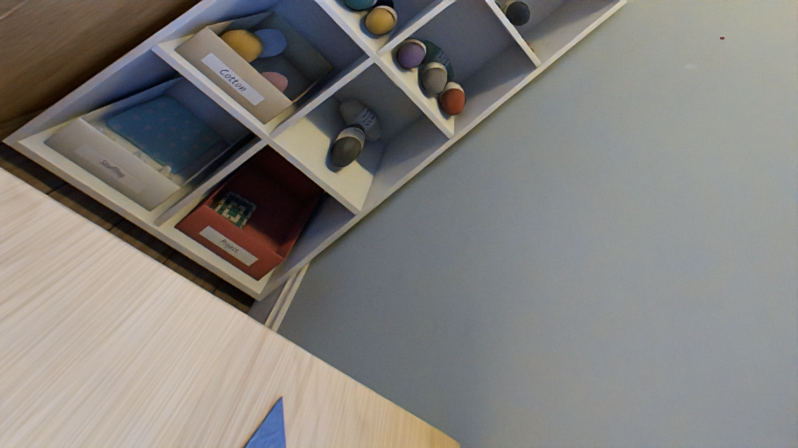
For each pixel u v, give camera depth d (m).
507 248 0.483
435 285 0.511
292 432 0.210
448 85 0.920
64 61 0.595
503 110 0.861
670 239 0.357
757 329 0.263
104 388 0.163
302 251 0.820
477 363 0.375
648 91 0.574
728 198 0.355
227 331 0.216
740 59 0.505
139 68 0.690
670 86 0.551
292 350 0.240
